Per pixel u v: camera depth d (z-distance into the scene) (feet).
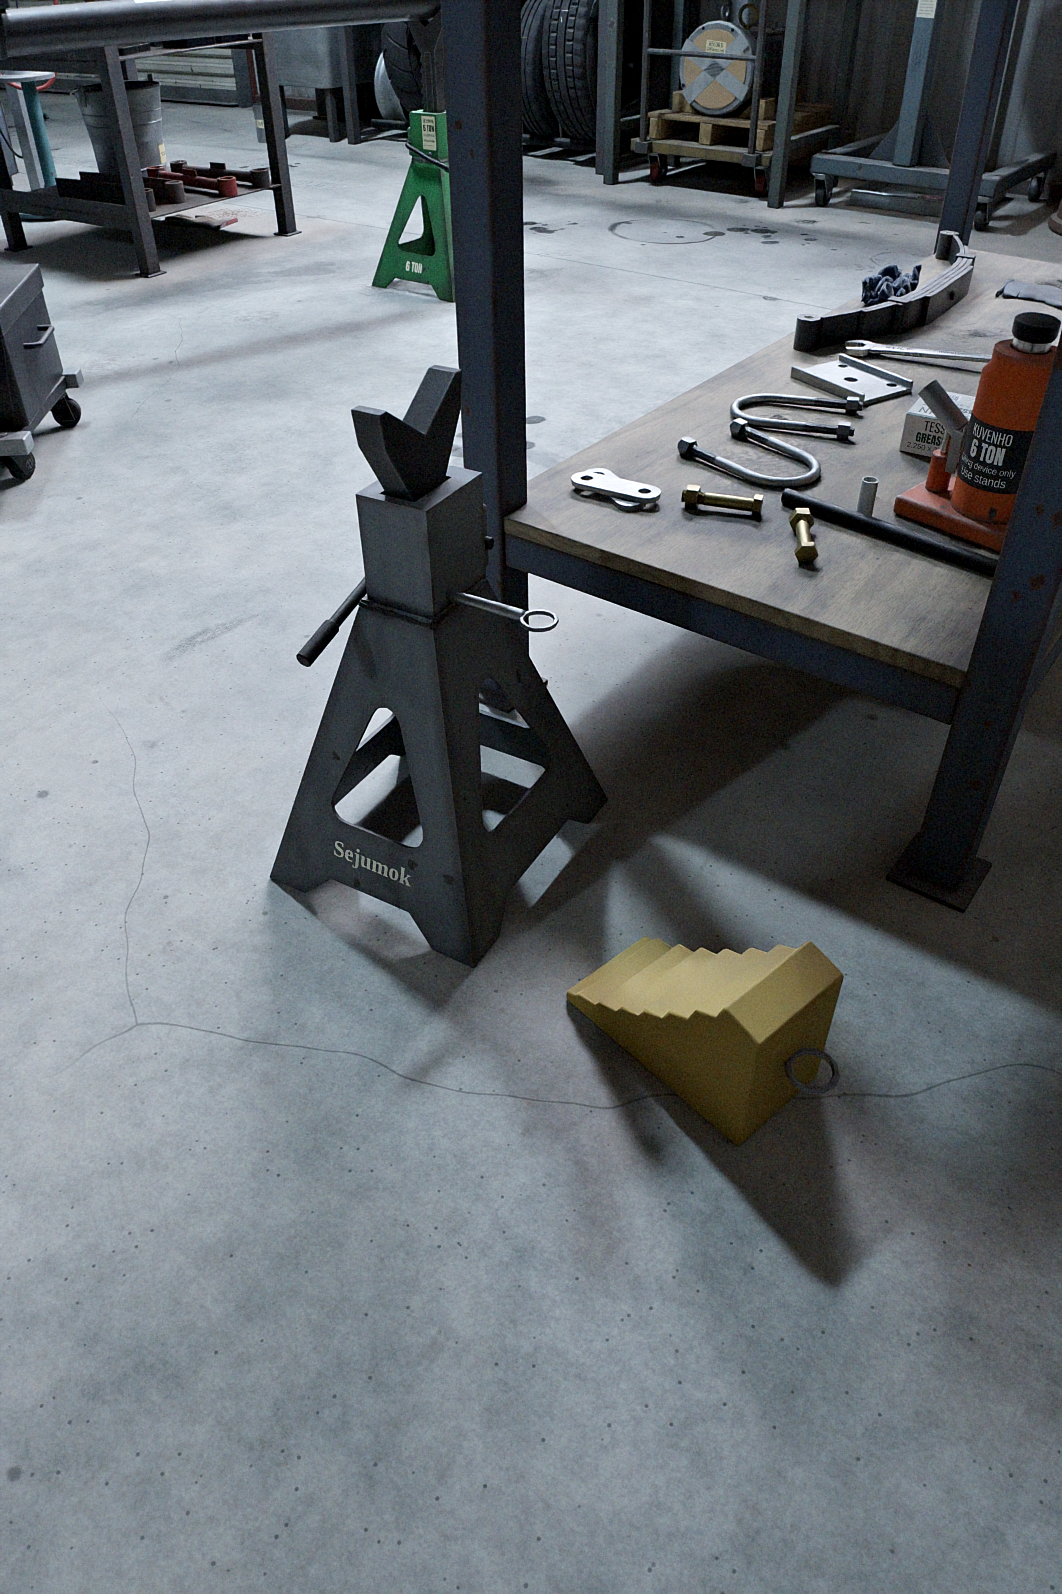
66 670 4.498
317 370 7.272
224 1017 3.104
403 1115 2.851
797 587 3.374
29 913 3.427
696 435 4.312
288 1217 2.631
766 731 4.113
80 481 5.958
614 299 8.453
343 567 5.139
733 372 4.874
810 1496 2.143
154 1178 2.713
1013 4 5.746
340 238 10.136
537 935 3.335
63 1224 2.616
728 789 3.855
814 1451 2.209
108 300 8.710
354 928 3.365
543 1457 2.211
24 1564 2.054
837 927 3.342
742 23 11.090
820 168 10.683
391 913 3.413
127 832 3.718
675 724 4.153
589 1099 2.882
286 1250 2.566
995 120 11.336
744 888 3.477
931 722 4.146
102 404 6.871
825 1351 2.367
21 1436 2.240
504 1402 2.296
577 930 3.348
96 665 4.524
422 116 8.008
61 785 3.918
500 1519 2.122
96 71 8.294
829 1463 2.190
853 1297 2.459
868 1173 2.701
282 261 9.521
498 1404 2.293
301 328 7.996
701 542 3.609
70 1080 2.940
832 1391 2.301
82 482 5.947
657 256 9.465
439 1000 3.145
